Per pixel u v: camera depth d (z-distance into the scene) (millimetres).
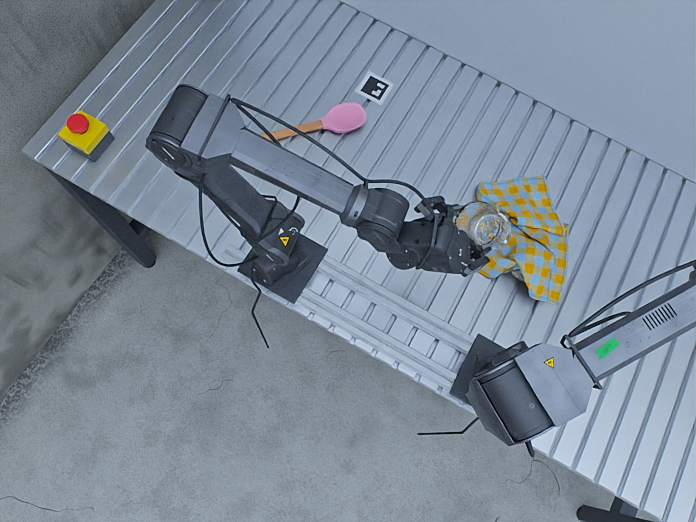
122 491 1583
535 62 1106
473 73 1205
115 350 1709
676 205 1138
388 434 1687
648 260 1091
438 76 1196
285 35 1202
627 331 532
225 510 1587
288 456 1646
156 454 1622
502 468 1678
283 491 1614
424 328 994
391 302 995
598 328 1038
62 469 1590
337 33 1214
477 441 1698
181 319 1754
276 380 1715
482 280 1053
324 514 1602
